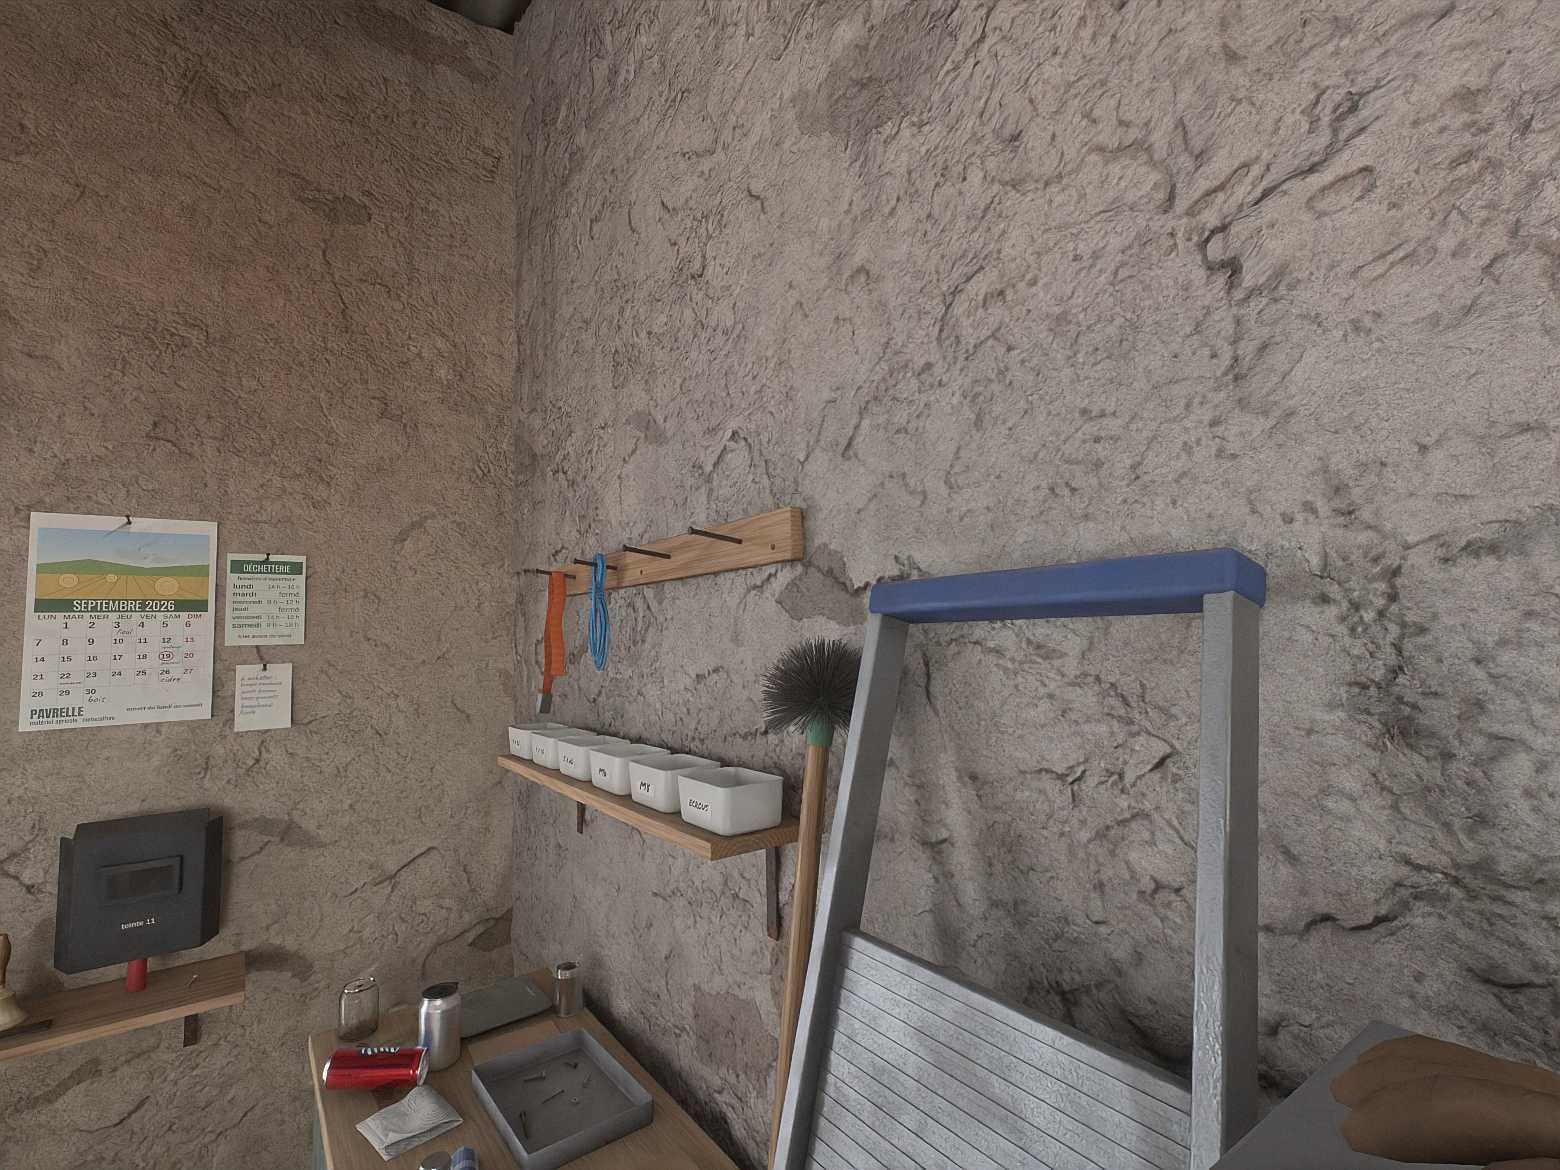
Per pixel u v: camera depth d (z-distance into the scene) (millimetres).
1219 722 486
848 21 943
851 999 692
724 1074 1127
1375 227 502
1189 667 602
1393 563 490
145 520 1624
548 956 1785
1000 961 736
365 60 1960
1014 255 736
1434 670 468
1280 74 559
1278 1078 536
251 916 1689
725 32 1205
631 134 1476
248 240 1781
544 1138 1084
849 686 816
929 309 835
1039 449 707
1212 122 587
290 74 1859
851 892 735
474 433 2043
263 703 1720
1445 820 462
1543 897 428
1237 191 580
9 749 1486
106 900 1459
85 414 1591
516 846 1998
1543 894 428
